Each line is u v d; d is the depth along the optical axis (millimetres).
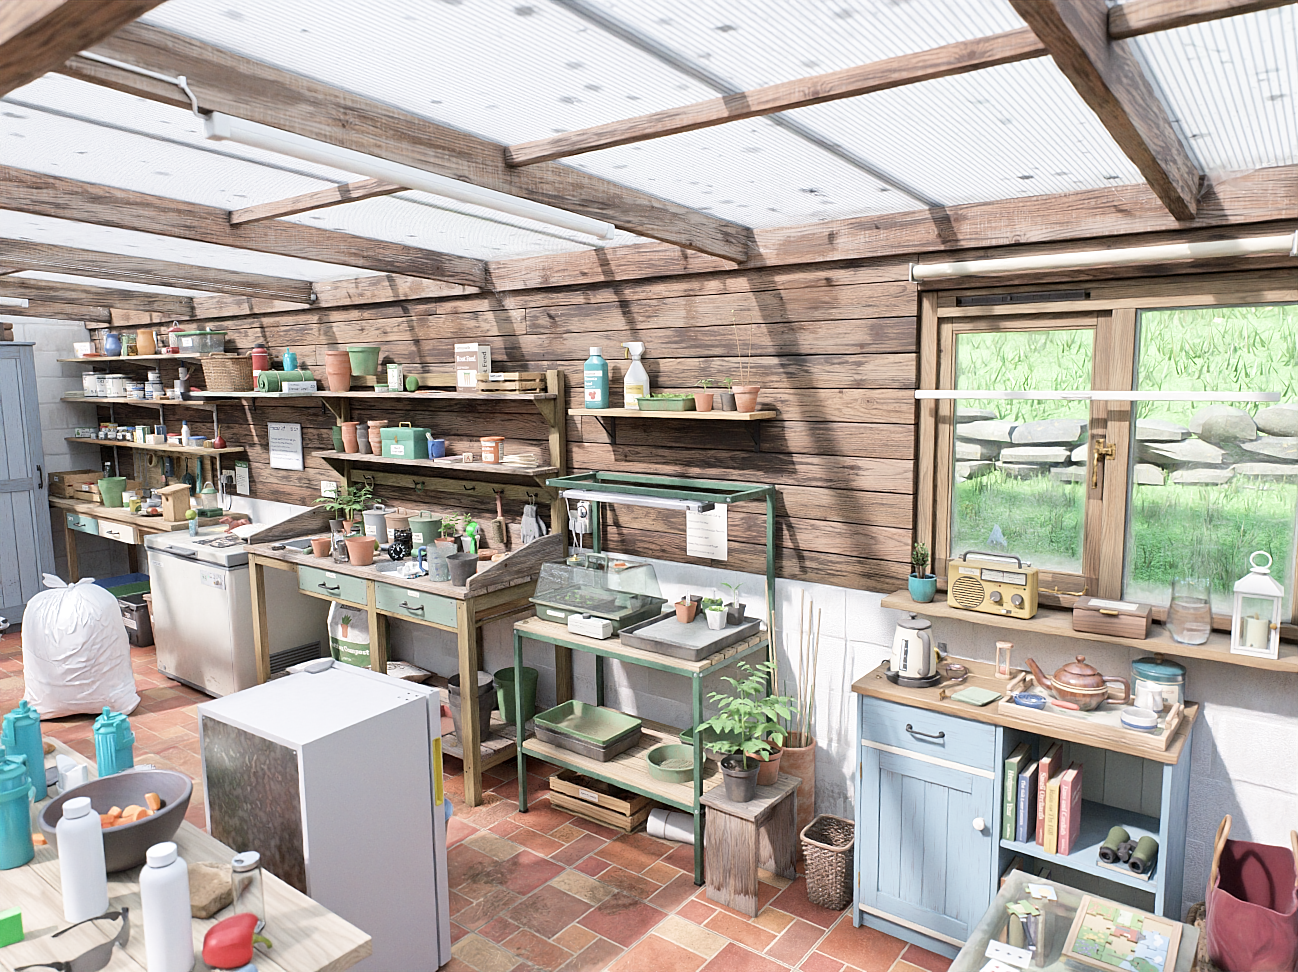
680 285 3477
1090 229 2553
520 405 4089
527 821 3513
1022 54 1528
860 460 3095
